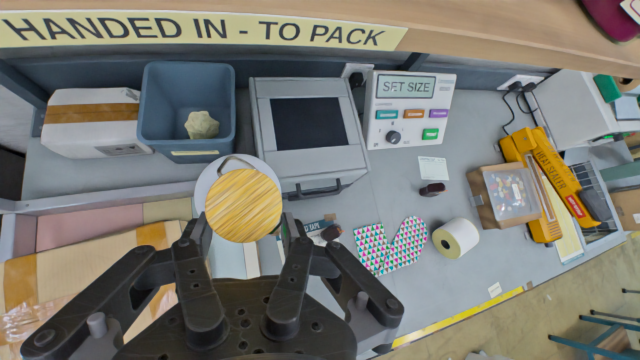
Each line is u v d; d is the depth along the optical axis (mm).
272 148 415
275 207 150
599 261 2049
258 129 417
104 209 456
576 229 825
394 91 501
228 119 588
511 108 899
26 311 277
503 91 926
